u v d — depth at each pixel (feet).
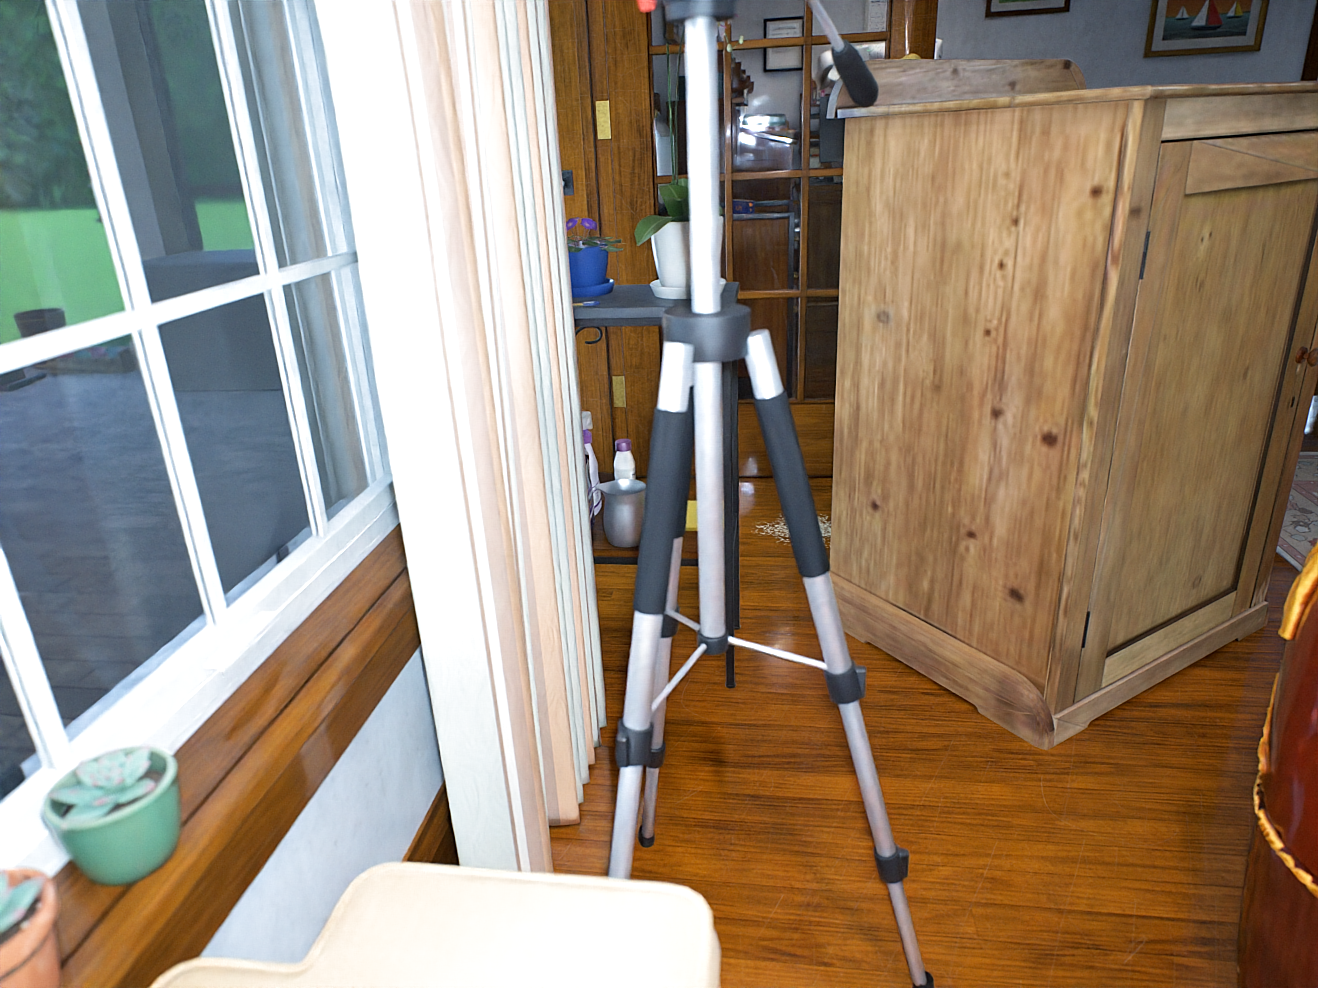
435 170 2.865
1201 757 4.956
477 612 3.406
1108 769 4.900
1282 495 5.765
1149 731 5.185
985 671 5.317
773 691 5.730
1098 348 4.308
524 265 3.736
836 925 4.025
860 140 5.300
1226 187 4.390
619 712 5.598
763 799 4.807
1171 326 4.559
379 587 3.689
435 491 3.198
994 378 4.866
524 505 3.952
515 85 3.621
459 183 2.951
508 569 3.442
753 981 3.780
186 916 2.370
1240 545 5.734
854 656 6.065
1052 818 4.577
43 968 1.876
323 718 2.972
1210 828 4.463
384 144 2.769
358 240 2.826
